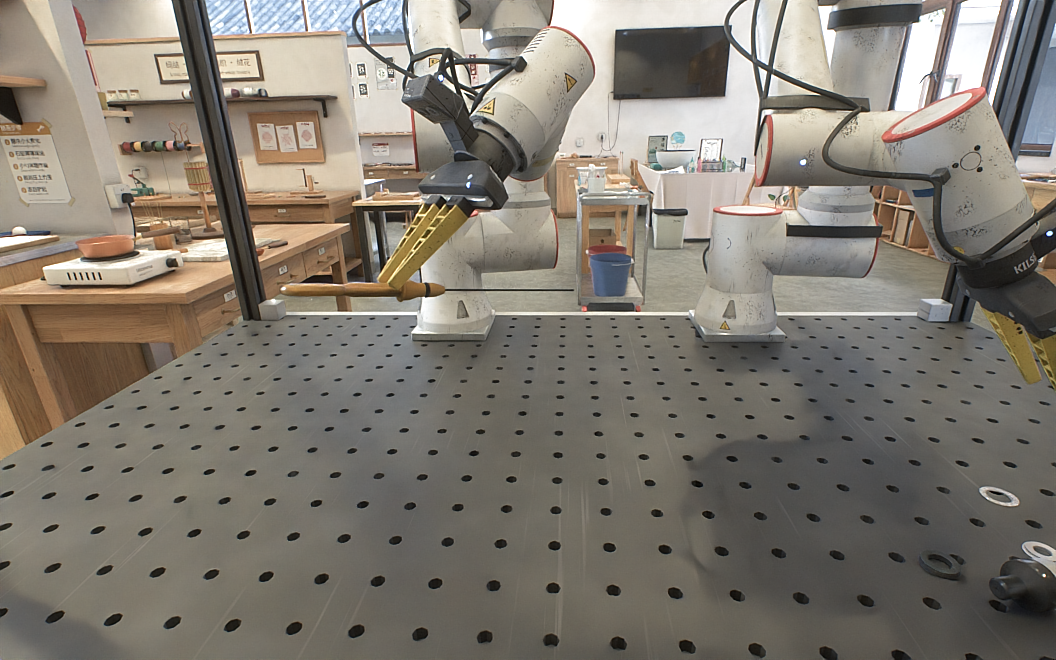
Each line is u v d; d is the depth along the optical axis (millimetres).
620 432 689
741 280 944
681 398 773
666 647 401
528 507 555
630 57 7360
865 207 864
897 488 571
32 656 407
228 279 1770
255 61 4365
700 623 420
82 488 604
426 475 614
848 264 901
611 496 569
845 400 755
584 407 754
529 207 966
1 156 2058
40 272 1868
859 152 564
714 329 982
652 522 530
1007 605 429
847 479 587
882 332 999
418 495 578
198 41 962
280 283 2159
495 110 532
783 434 676
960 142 458
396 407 767
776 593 446
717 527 521
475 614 433
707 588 452
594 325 1072
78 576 481
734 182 5740
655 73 7409
